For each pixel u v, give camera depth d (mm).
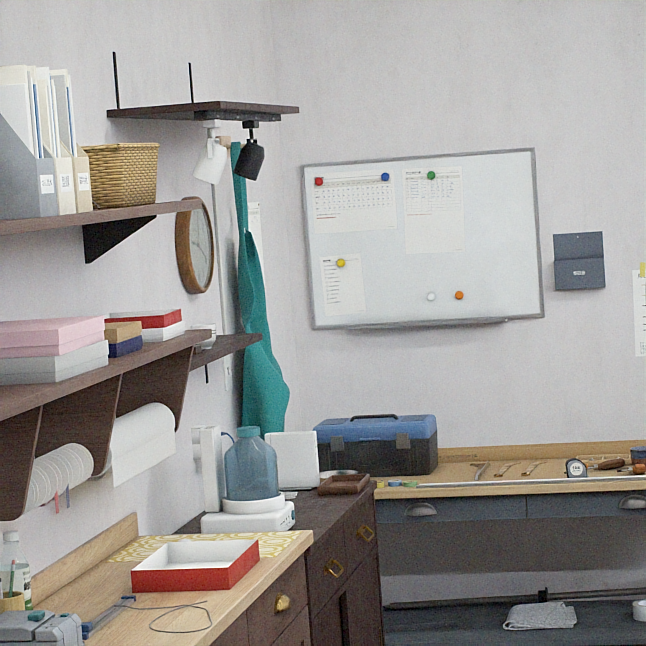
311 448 5638
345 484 5669
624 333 6542
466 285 6625
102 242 4586
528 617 6291
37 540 4195
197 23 5728
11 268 4130
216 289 5776
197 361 4980
